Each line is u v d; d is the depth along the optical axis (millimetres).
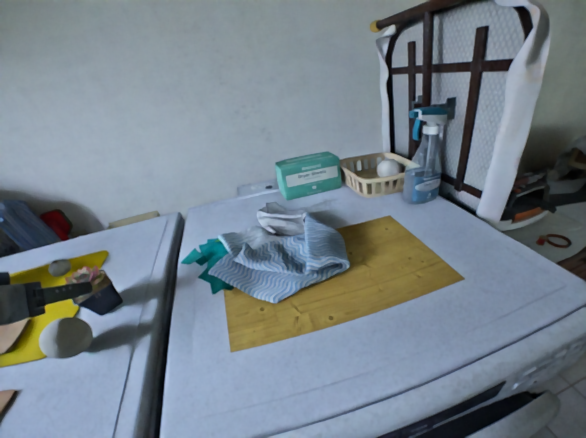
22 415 257
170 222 691
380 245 489
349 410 249
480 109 464
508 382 268
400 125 757
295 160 692
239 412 257
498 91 411
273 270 453
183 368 314
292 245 511
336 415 247
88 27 502
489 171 465
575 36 813
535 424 260
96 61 551
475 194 560
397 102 721
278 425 241
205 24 568
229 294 430
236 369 306
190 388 288
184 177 821
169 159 770
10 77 511
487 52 395
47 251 651
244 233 562
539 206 697
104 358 328
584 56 881
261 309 393
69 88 568
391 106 746
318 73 719
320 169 678
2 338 362
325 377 283
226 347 338
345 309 371
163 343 378
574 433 700
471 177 566
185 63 615
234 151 813
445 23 443
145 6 509
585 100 1040
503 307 320
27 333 377
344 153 917
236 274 461
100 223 831
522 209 716
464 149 539
